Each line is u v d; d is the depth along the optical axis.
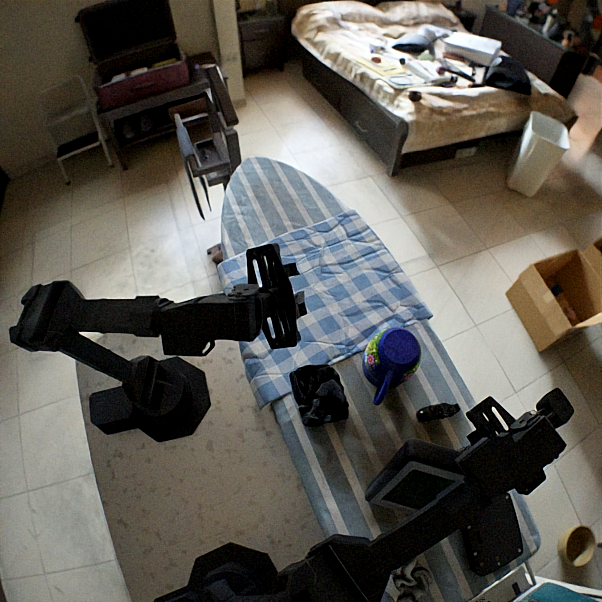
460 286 1.833
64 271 1.900
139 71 1.954
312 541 0.672
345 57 2.204
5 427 1.452
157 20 1.885
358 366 0.682
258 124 2.541
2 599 1.023
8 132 2.062
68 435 1.454
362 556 0.347
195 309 0.386
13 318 1.751
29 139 2.208
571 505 1.271
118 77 1.931
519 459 0.324
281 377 0.671
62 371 1.605
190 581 0.619
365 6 2.514
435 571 0.500
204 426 0.790
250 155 2.348
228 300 0.390
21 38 1.558
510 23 2.475
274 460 0.755
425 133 1.878
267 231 0.841
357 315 0.733
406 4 2.613
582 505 1.264
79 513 1.290
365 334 0.713
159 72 1.834
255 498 0.715
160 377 0.727
